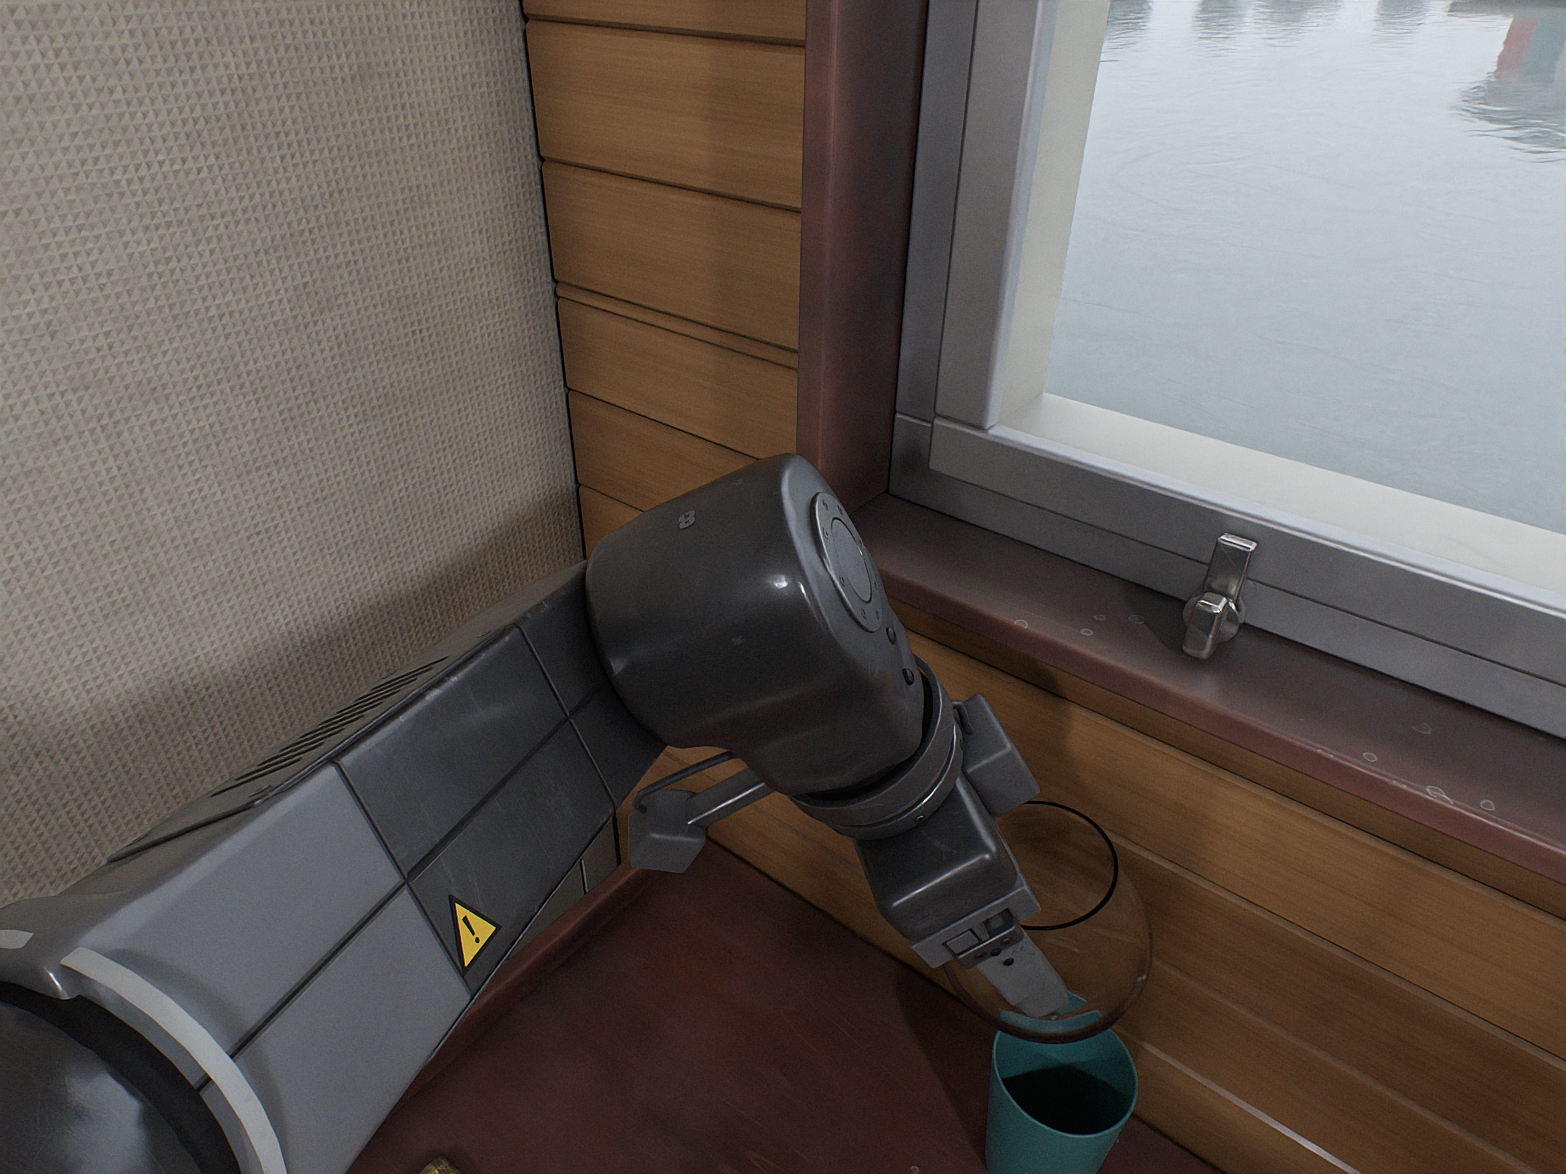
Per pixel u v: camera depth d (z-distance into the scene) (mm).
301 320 500
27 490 433
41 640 458
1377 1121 497
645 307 580
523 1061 628
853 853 675
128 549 474
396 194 515
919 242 434
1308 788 441
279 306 489
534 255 596
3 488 425
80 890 180
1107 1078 549
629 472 648
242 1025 163
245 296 475
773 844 733
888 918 346
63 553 452
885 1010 659
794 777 335
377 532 579
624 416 626
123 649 489
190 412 474
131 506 468
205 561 505
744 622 278
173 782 534
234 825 176
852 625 290
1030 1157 520
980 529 481
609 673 295
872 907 689
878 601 318
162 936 157
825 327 414
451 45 511
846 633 285
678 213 525
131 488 465
